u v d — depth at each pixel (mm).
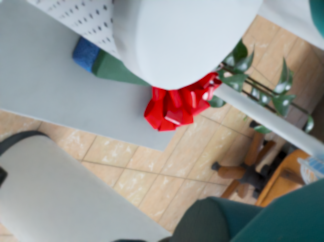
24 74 452
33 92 473
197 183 3198
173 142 2660
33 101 479
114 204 1614
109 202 1615
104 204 1602
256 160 3500
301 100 3942
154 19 157
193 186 3174
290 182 3080
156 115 621
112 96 570
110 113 584
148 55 164
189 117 646
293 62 3385
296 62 3429
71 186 1634
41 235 1596
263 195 3135
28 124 1761
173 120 619
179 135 2670
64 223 1569
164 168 2737
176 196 3055
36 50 448
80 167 1731
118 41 163
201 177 3196
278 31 2943
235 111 3063
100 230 1540
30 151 1716
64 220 1572
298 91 3774
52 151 1744
